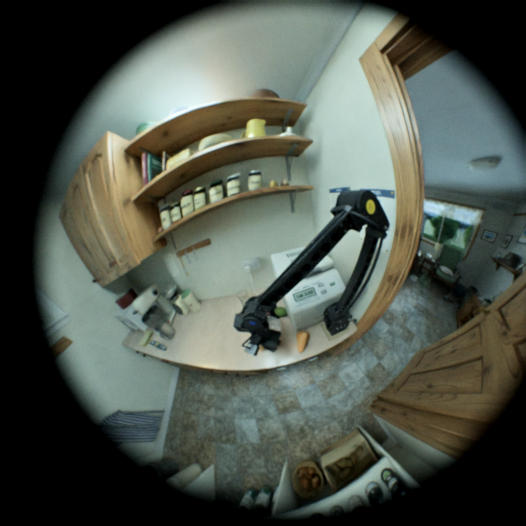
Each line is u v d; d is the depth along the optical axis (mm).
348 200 175
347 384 375
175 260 430
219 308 585
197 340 293
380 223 173
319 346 362
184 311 424
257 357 311
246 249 643
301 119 290
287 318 543
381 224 174
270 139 252
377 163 163
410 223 142
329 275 461
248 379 493
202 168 264
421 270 1262
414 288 1131
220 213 493
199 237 483
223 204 404
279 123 288
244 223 577
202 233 485
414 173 72
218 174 377
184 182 266
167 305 351
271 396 335
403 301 1051
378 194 224
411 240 155
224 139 185
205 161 224
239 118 161
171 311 370
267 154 400
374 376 331
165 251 359
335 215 208
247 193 394
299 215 675
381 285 284
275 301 241
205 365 176
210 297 661
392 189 166
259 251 680
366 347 725
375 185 219
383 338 718
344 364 626
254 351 218
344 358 702
